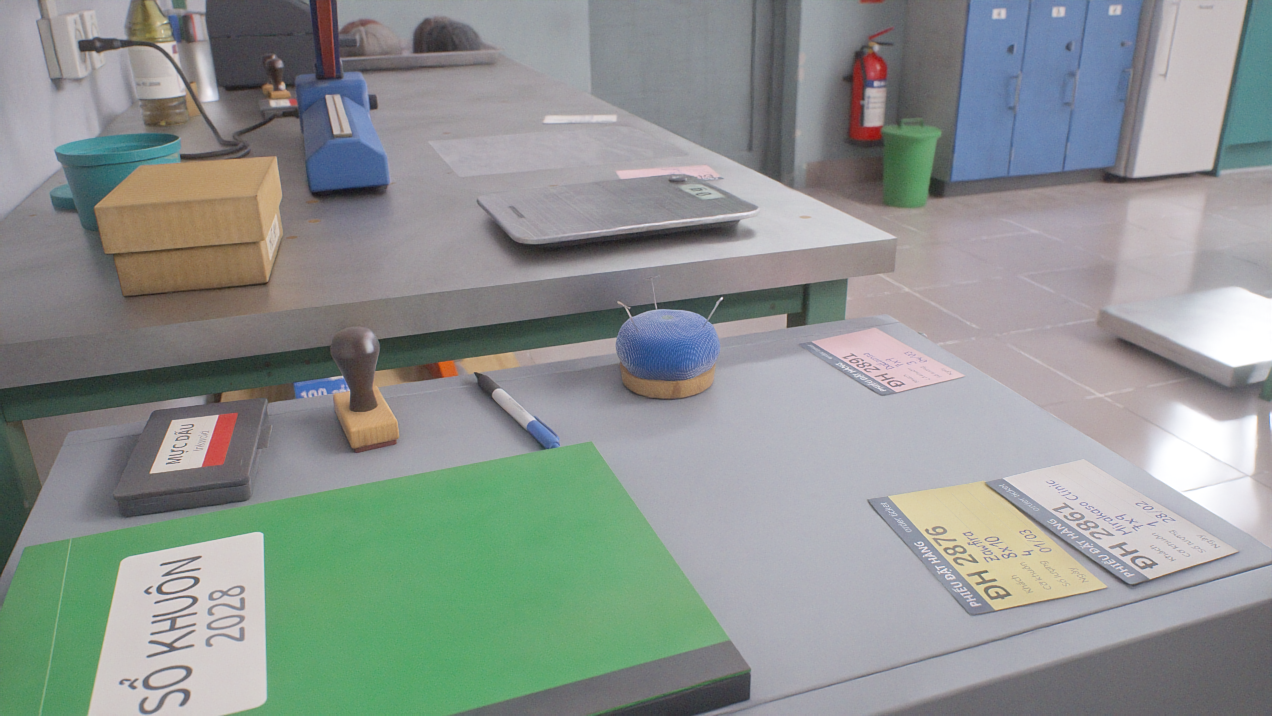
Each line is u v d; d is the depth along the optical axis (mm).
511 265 747
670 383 650
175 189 707
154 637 410
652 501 537
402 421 634
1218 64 4268
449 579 446
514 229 776
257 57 1762
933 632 430
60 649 404
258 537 481
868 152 4465
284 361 709
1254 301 2716
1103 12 4062
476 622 417
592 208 835
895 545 493
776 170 4509
